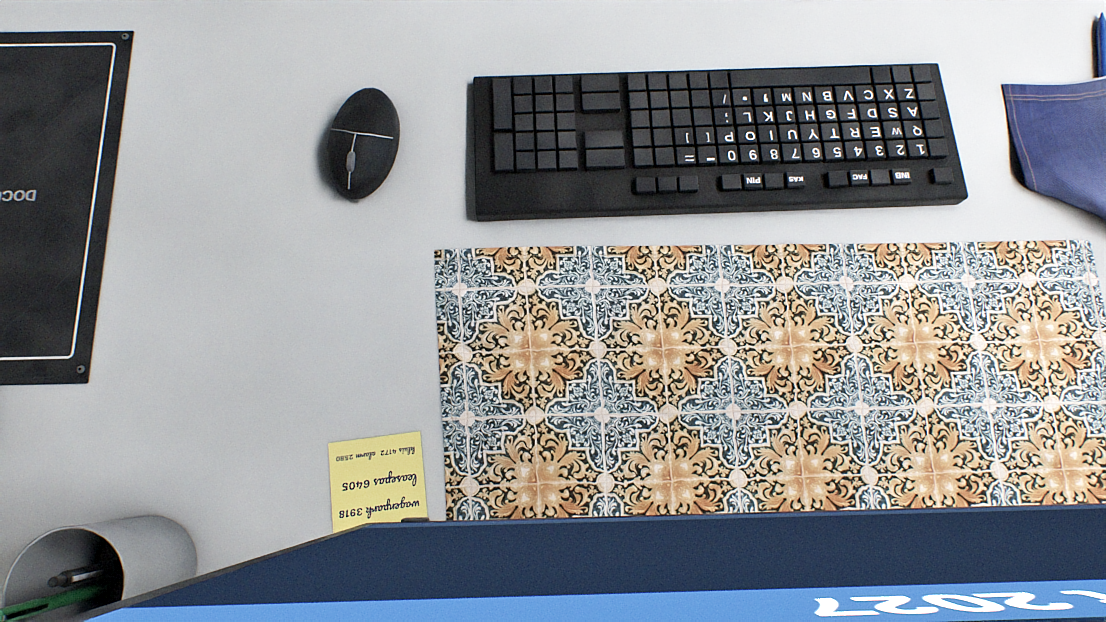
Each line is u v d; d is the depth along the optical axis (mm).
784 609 142
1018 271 620
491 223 624
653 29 674
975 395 593
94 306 599
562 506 567
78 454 571
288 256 614
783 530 310
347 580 196
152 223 619
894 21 680
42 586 487
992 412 590
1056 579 169
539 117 627
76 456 571
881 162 628
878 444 582
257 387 587
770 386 592
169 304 602
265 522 561
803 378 594
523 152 617
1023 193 639
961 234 629
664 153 619
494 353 596
